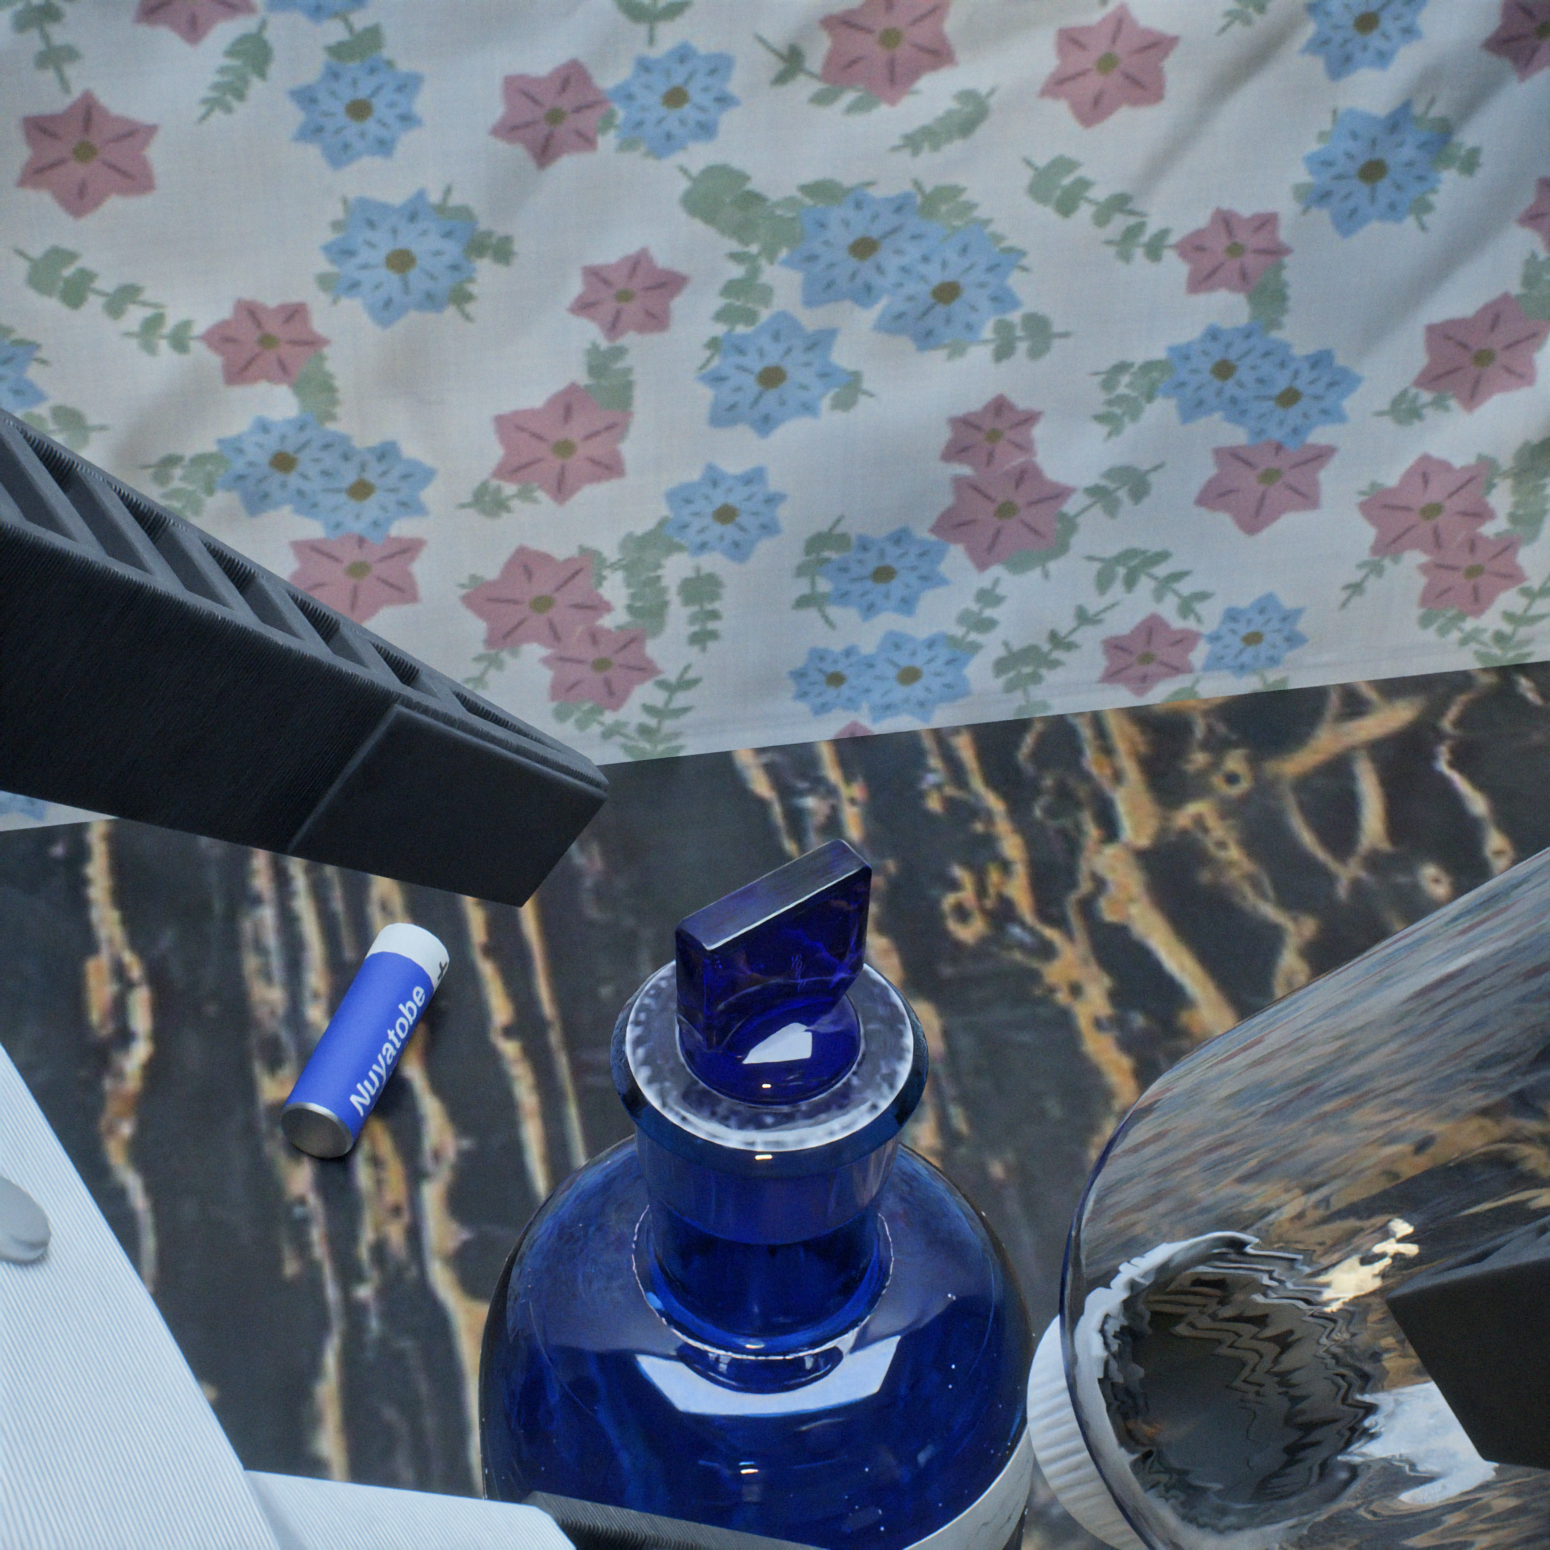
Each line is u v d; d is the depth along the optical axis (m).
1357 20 0.701
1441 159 0.727
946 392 0.745
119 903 0.768
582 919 0.768
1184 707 0.814
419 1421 0.683
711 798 0.792
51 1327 0.185
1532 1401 0.278
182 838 0.781
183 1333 0.695
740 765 0.799
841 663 0.790
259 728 0.315
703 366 0.730
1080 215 0.721
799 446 0.748
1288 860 0.783
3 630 0.293
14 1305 0.184
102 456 0.720
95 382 0.708
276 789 0.320
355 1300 0.701
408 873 0.334
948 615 0.786
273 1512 0.196
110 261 0.689
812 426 0.745
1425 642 0.816
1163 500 0.775
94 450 0.718
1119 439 0.761
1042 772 0.800
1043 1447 0.394
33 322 0.696
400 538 0.746
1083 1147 0.730
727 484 0.751
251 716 0.313
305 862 0.777
